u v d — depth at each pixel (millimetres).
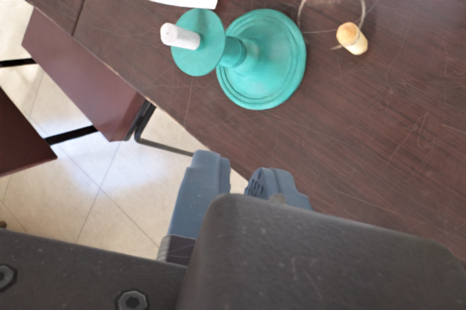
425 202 307
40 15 931
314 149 349
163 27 231
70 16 496
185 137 1344
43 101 1734
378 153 321
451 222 299
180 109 422
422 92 299
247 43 323
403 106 307
